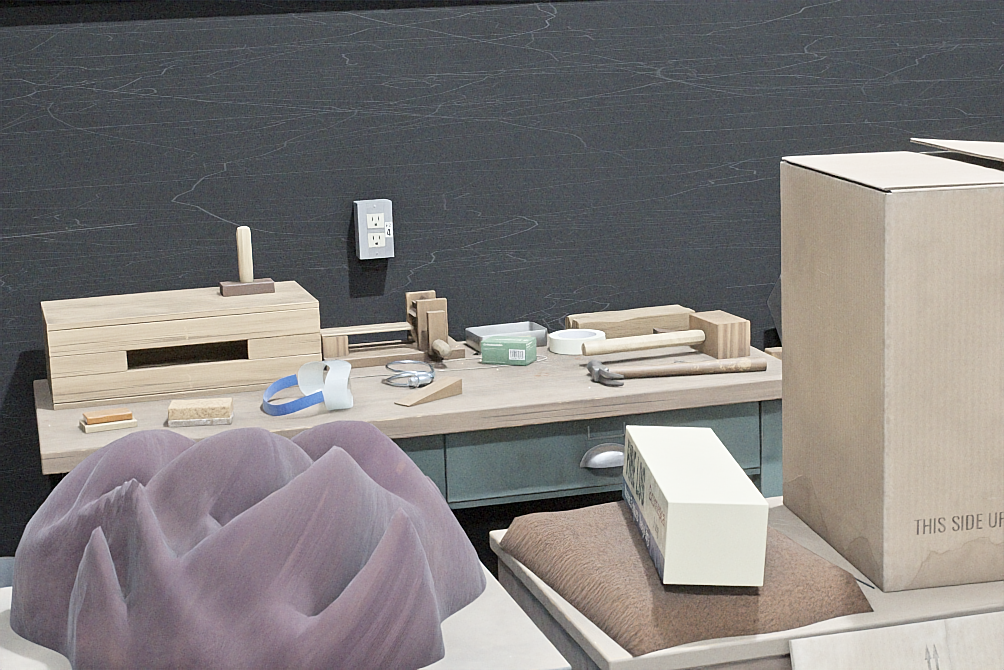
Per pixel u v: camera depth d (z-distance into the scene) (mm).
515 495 3295
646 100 3834
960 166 1963
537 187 3802
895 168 1969
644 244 3890
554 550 1969
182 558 1721
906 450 1869
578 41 3771
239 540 1711
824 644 1790
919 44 3983
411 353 3594
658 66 3828
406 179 3724
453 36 3698
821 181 2001
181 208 3609
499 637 1812
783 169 2130
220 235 3640
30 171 3517
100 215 3569
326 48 3632
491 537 2152
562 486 3310
